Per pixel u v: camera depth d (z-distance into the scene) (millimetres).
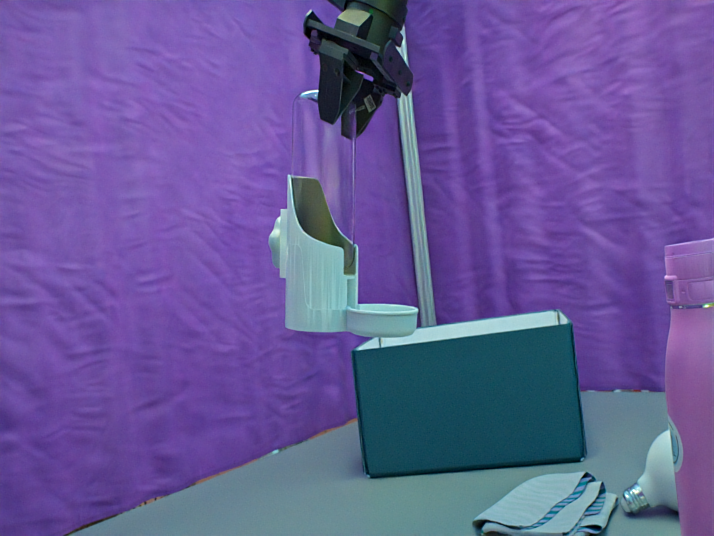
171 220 1204
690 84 1263
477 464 1006
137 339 1137
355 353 1051
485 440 1002
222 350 1256
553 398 977
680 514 565
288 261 661
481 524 791
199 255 1239
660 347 1324
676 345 553
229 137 1316
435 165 1687
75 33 1095
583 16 1399
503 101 1535
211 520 972
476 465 1007
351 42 608
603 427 1137
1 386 969
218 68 1311
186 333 1207
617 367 1400
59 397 1031
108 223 1112
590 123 1404
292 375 1378
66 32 1086
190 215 1232
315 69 1521
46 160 1050
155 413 1142
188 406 1198
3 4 1016
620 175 1367
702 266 538
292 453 1292
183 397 1189
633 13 1326
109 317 1093
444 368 1015
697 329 540
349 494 992
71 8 1094
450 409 1014
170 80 1225
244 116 1348
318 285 641
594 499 776
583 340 1438
